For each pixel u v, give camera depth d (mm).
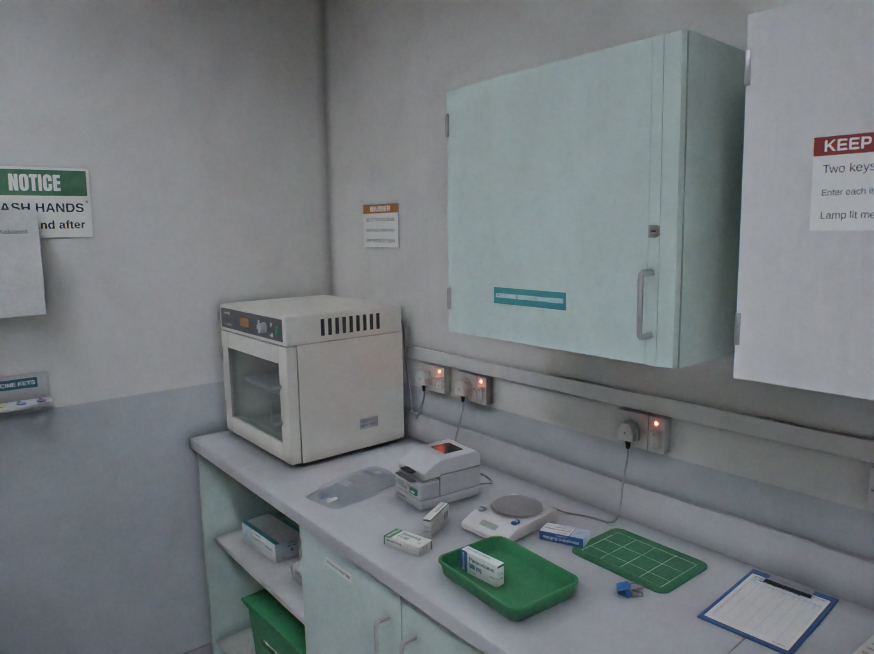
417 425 2203
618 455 1603
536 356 1780
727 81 1136
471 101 1420
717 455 1401
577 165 1220
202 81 2180
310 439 1964
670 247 1090
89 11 1941
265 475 1902
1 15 1799
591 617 1178
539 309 1329
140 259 2110
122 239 2069
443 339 2080
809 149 913
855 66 856
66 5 1900
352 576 1508
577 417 1691
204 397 2292
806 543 1254
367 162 2308
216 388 2317
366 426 2091
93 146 1988
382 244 2279
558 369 1725
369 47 2231
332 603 1600
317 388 1963
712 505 1421
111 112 2010
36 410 1957
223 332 2245
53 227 1936
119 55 2008
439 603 1233
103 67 1982
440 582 1308
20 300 1805
